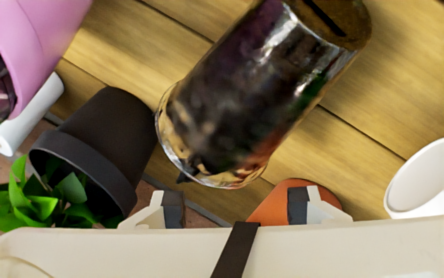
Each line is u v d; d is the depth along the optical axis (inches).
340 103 14.58
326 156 16.85
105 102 19.12
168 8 14.92
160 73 17.70
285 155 17.94
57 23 12.03
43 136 18.00
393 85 13.04
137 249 7.38
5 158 23.46
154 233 7.76
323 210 8.73
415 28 11.30
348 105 14.48
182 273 6.85
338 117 15.31
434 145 13.70
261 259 7.06
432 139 13.79
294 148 17.37
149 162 23.59
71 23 12.77
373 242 7.22
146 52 17.14
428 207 11.63
